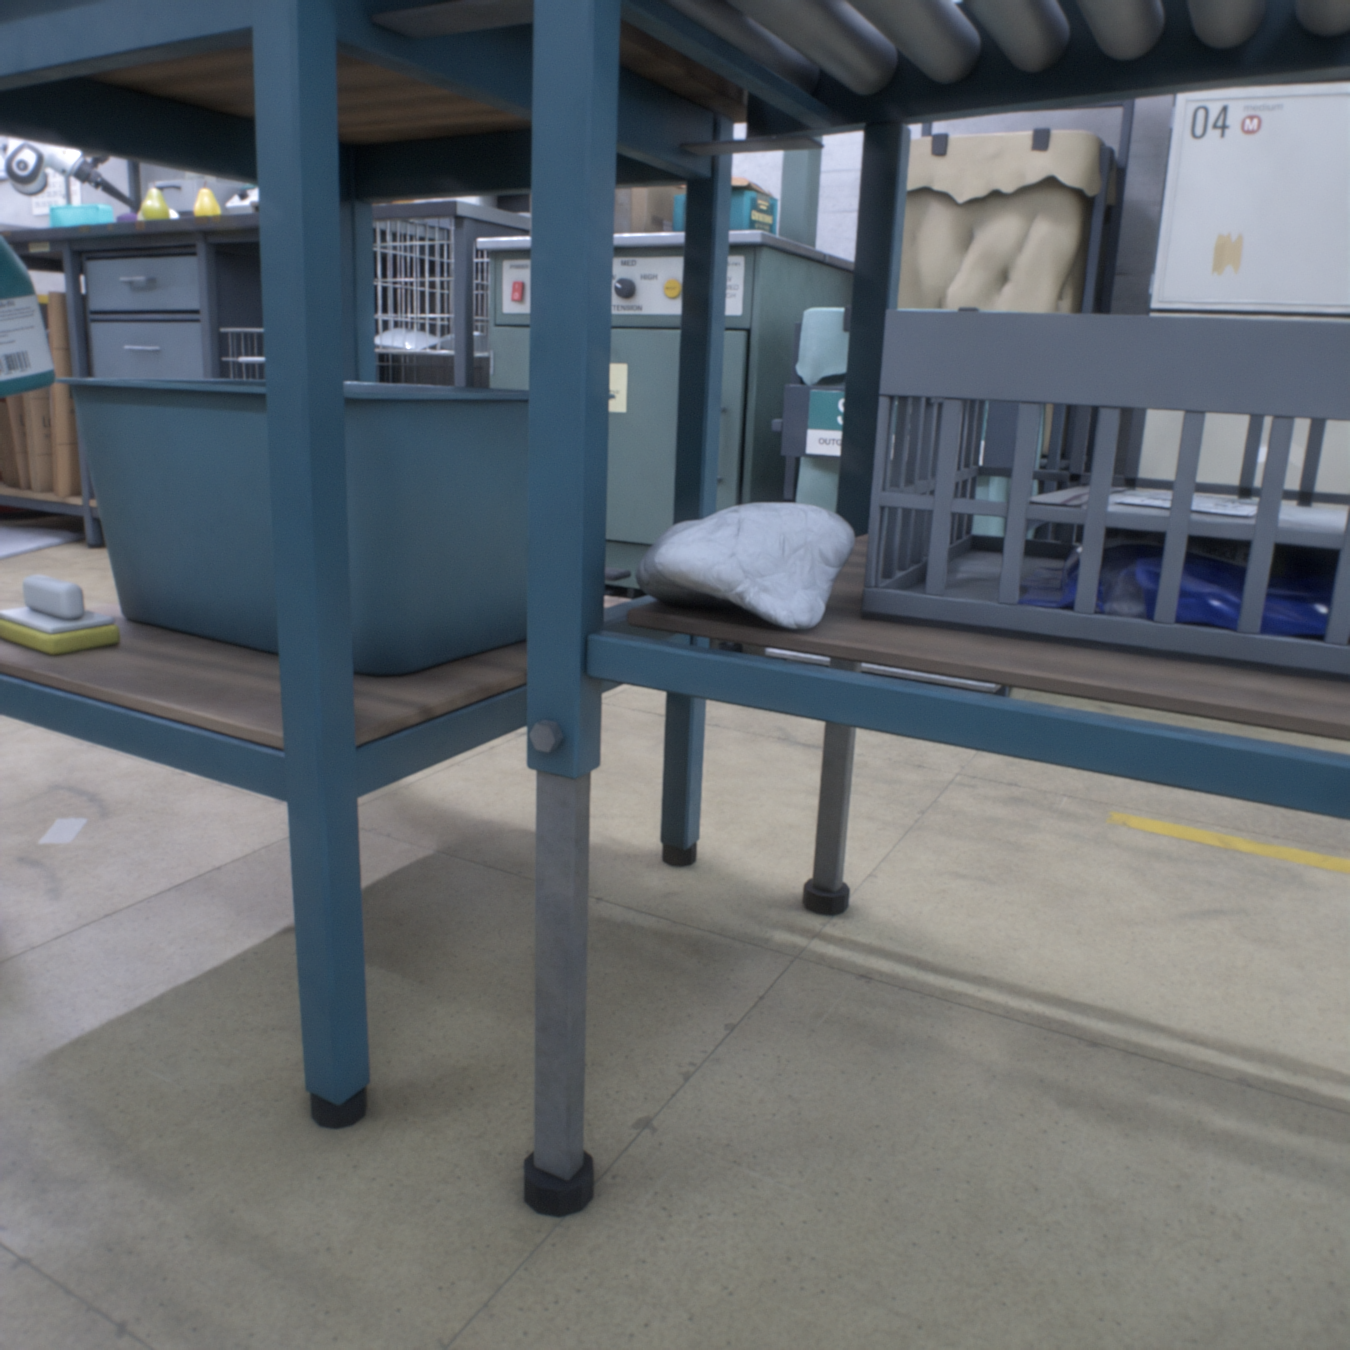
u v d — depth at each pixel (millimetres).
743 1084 847
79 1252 652
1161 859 1289
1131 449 816
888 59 896
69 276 2882
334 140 628
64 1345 587
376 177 1231
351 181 1242
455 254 2279
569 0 529
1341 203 1715
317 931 736
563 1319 625
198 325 2732
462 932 1060
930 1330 626
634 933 1073
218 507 897
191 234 2639
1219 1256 685
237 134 1103
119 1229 672
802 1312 636
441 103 1028
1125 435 2412
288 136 606
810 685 552
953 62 855
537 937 672
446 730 818
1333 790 448
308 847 722
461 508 877
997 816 1403
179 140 1047
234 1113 786
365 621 847
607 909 1119
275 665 890
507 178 1151
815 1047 898
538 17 539
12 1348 583
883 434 604
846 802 1108
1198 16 750
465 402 849
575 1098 696
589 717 630
